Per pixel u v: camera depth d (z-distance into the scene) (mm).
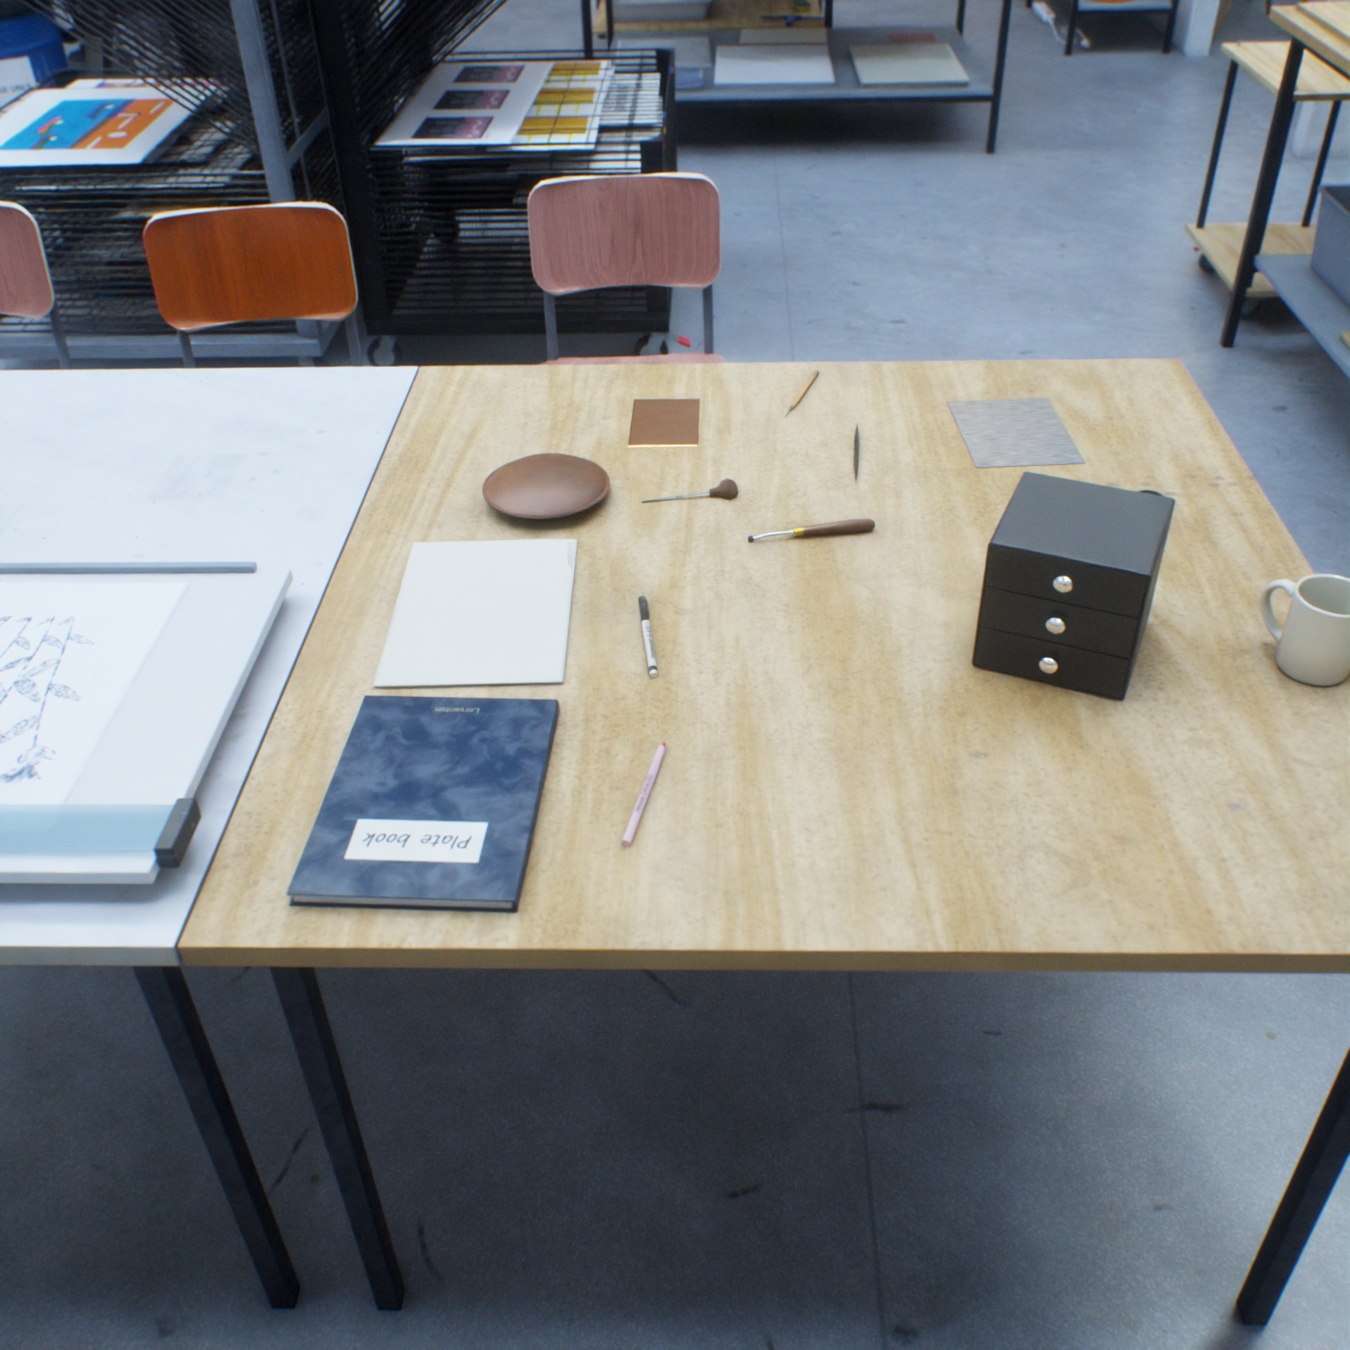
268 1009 2063
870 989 2065
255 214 2585
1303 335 3912
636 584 1639
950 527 1725
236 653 1475
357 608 1613
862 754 1380
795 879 1244
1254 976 2067
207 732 1368
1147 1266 1706
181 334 2678
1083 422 1944
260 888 1252
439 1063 1977
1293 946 1167
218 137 3834
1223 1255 1715
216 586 1582
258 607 1545
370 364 3911
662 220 2709
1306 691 1444
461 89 3932
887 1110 1895
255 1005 2070
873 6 7492
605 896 1233
